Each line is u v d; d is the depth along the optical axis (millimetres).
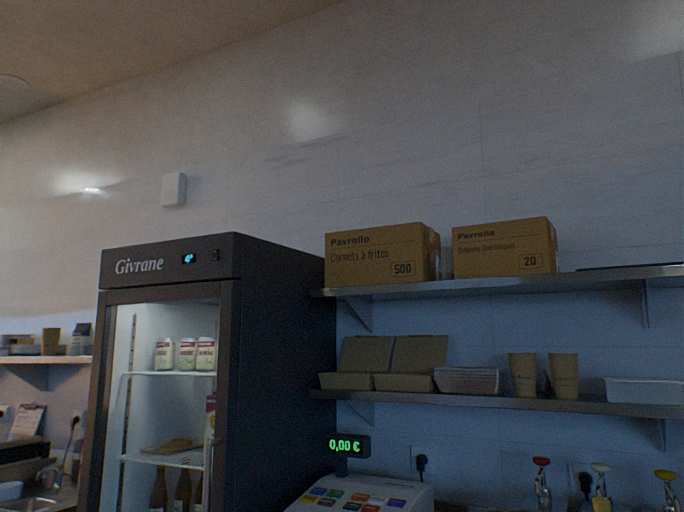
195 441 1934
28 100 3159
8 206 3274
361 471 1859
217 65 2576
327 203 2121
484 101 1865
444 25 1998
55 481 2194
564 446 1564
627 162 1608
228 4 2275
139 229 2653
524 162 1759
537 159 1740
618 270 1331
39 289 2973
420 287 1580
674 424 1446
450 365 1766
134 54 2660
